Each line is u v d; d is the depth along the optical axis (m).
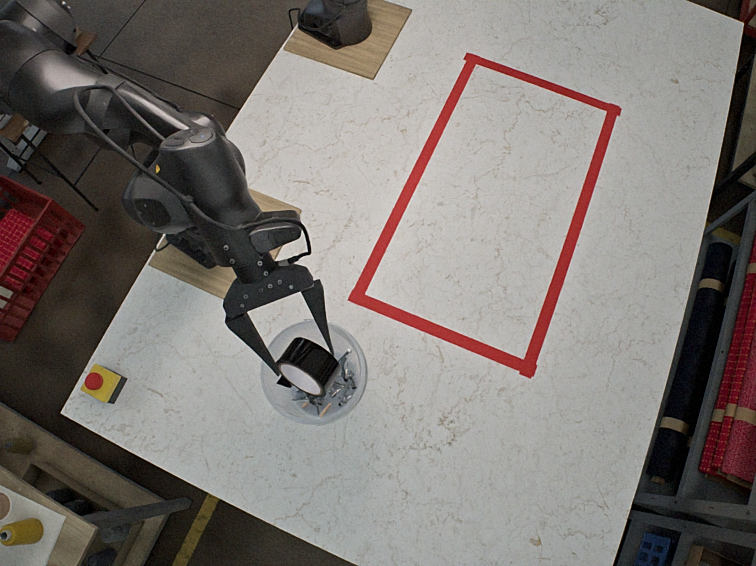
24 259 2.158
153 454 1.159
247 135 1.426
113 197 2.351
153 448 1.164
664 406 1.961
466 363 1.229
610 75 1.498
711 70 1.511
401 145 1.416
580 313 1.268
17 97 0.667
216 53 2.613
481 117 1.446
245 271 0.720
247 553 1.885
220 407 1.195
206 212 0.658
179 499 1.860
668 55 1.526
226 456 1.160
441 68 1.500
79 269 2.239
